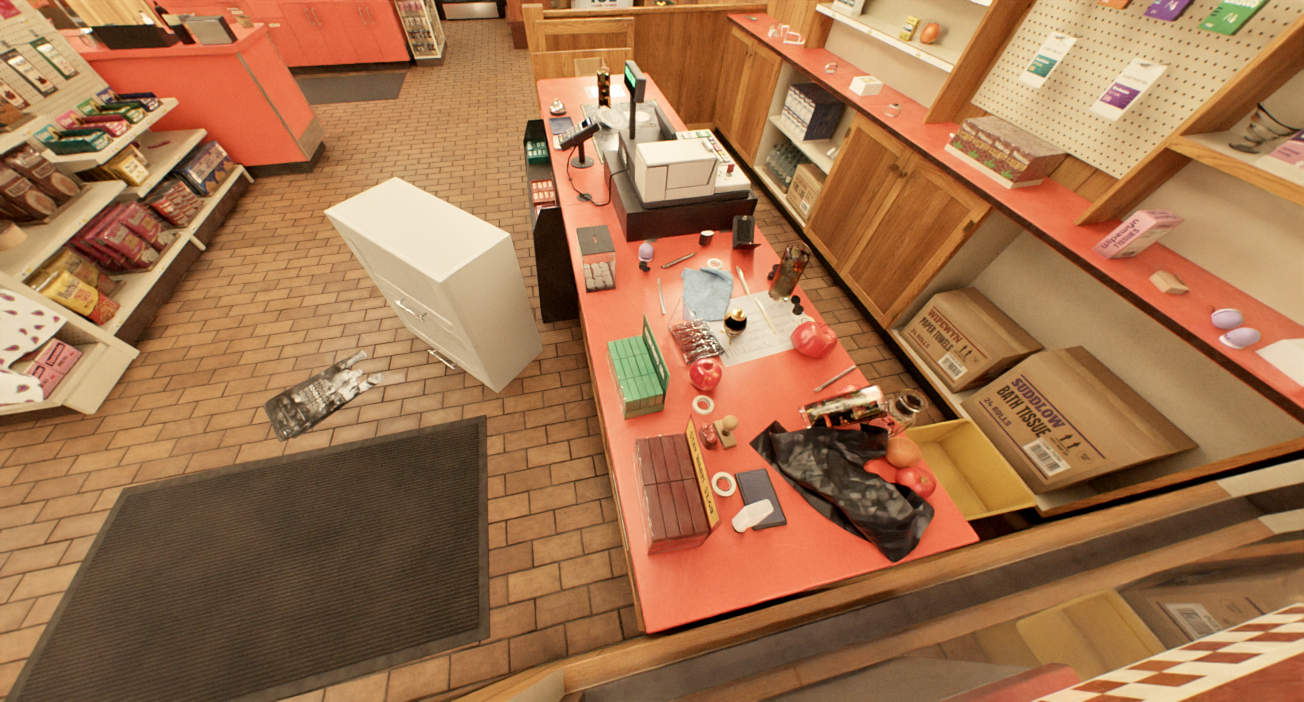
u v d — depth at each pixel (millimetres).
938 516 709
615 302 1038
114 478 1639
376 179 3164
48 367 1721
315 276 2433
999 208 1429
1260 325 1045
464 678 1256
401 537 1505
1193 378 1245
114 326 1979
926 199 1724
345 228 1537
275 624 1331
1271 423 1117
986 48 1599
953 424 1630
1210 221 1163
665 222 1170
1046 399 1439
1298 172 928
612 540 1516
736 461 768
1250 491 1007
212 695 1217
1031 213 1367
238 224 2759
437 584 1410
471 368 1904
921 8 1891
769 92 2723
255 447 1732
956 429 1680
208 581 1406
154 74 2547
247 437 1761
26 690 1218
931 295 1886
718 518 535
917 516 668
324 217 2826
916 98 1990
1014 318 1718
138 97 2480
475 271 1420
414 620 1343
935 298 1803
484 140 3621
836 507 696
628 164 1223
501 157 3422
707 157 1042
